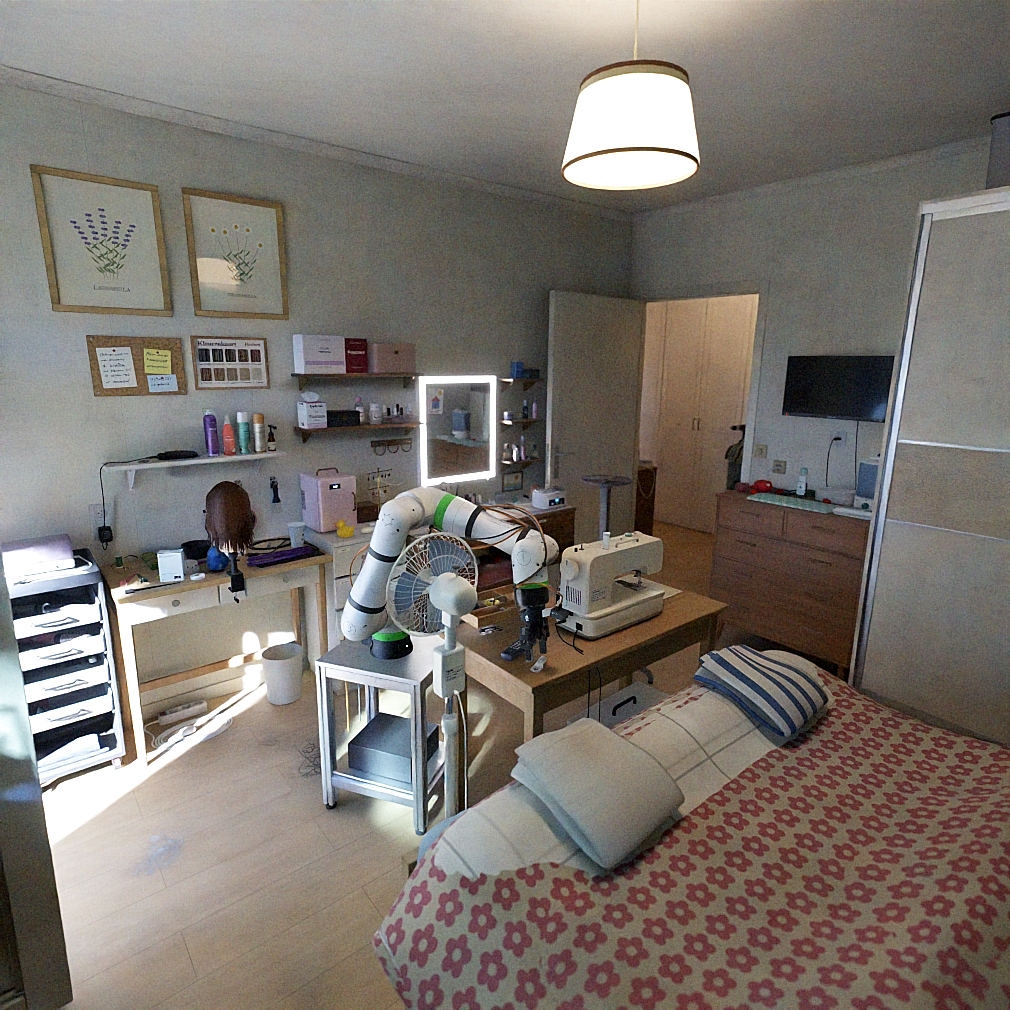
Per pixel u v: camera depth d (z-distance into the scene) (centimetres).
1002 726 256.7
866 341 330.1
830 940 116.7
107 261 251.2
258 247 285.0
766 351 372.2
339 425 311.8
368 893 198.0
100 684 266.7
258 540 307.1
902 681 283.1
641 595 220.6
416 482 361.2
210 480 290.6
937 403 258.6
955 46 201.3
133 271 257.1
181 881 202.5
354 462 334.5
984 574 254.2
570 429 404.9
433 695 312.4
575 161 154.1
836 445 347.7
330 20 186.8
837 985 105.4
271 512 307.8
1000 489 246.5
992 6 179.2
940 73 219.7
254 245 283.9
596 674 199.4
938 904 117.3
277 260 291.2
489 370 379.8
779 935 118.9
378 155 308.9
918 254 257.3
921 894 121.4
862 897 126.8
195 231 268.5
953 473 257.6
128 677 247.1
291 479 314.5
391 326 334.0
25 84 227.9
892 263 316.6
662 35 193.4
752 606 349.3
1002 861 124.9
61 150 237.7
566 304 382.8
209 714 295.0
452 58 208.9
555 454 398.1
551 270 396.5
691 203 394.1
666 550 552.5
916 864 131.0
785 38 195.3
